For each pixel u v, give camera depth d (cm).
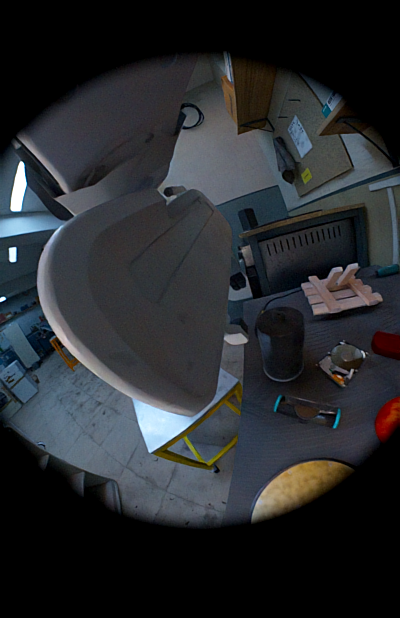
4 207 73.6
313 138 32.6
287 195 98.9
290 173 67.3
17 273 239.2
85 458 47.7
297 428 11.4
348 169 26.4
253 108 43.6
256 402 18.5
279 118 41.9
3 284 203.9
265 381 21.6
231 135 94.6
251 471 8.5
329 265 47.2
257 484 6.6
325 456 6.1
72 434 69.4
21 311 311.2
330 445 6.9
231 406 69.6
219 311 6.8
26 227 122.9
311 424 10.9
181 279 5.5
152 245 5.3
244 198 121.8
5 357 200.7
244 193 119.7
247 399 19.7
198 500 26.0
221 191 124.8
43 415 88.1
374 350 12.6
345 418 8.5
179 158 118.3
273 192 111.0
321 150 33.5
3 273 177.8
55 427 73.3
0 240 84.5
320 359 19.5
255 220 83.7
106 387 141.3
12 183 59.9
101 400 119.1
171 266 5.8
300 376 18.9
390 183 12.8
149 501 24.9
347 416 8.6
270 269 56.5
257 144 92.8
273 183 107.0
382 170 13.5
